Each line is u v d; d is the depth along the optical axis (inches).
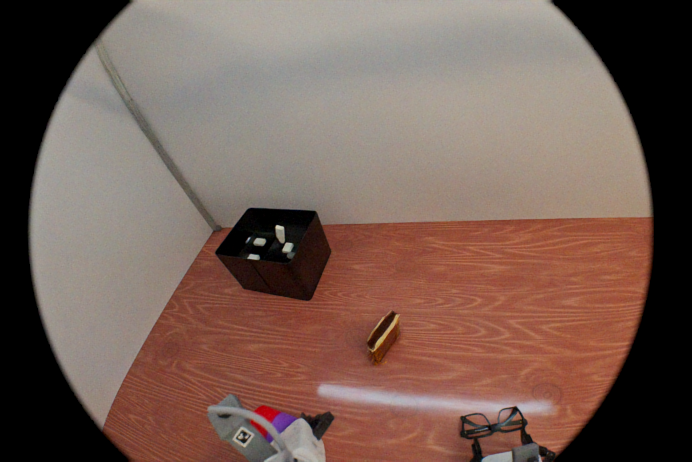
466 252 32.47
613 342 21.09
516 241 31.88
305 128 30.44
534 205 32.09
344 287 32.74
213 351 30.23
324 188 36.36
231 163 36.03
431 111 26.55
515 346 23.77
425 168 31.43
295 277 29.12
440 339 26.00
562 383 20.43
